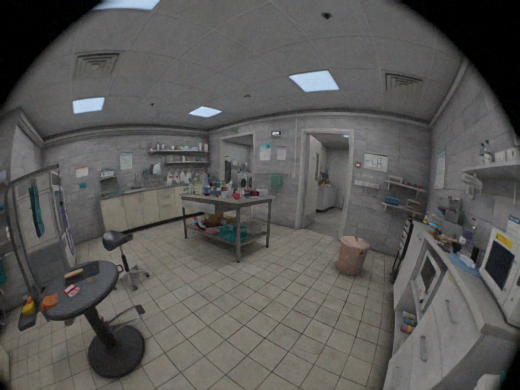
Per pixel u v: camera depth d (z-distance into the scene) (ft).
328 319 4.363
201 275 6.359
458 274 1.115
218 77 5.205
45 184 3.120
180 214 13.428
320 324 4.214
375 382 2.329
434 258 2.388
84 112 4.424
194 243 9.180
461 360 0.505
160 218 12.115
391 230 7.941
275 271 6.798
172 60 3.337
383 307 4.535
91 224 9.228
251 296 5.366
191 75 4.725
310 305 4.955
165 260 7.282
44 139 3.933
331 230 12.126
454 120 1.805
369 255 8.257
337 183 21.262
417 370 1.249
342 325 4.097
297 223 11.893
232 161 22.329
